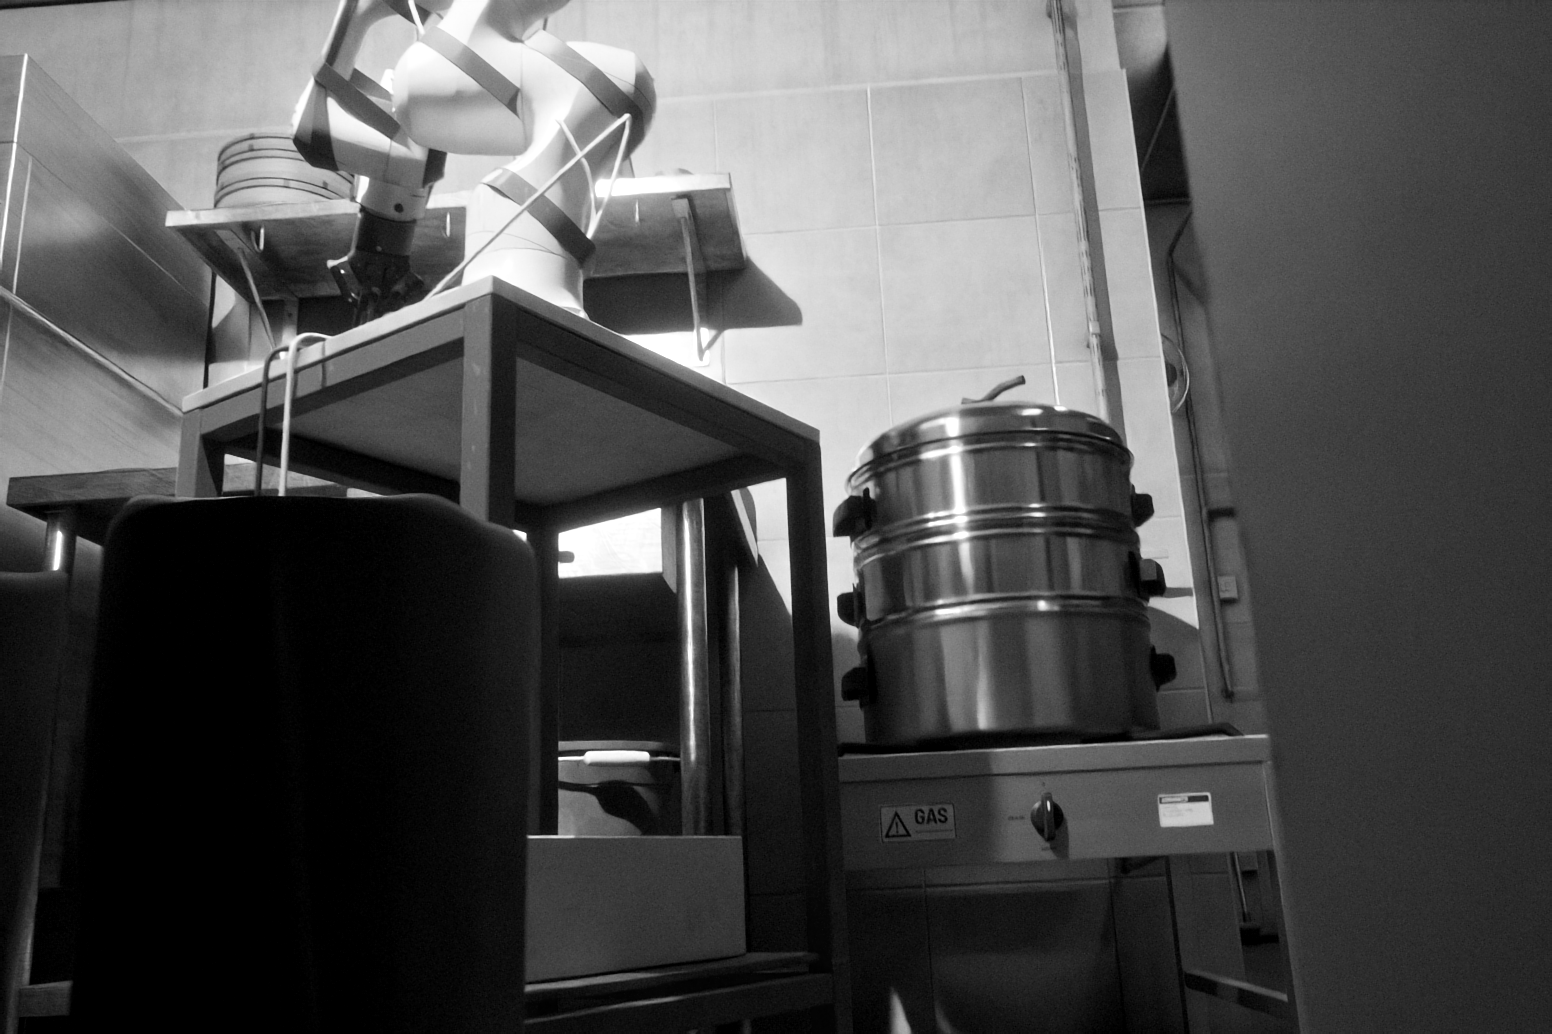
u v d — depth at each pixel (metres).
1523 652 0.108
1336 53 0.139
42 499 1.724
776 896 2.130
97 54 2.650
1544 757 0.105
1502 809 0.113
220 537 0.237
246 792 0.222
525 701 0.288
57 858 1.873
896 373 2.363
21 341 1.860
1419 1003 0.132
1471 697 0.117
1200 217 0.193
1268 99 0.161
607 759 1.687
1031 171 2.458
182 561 0.236
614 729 2.217
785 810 2.165
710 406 1.125
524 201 1.197
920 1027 2.063
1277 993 1.564
